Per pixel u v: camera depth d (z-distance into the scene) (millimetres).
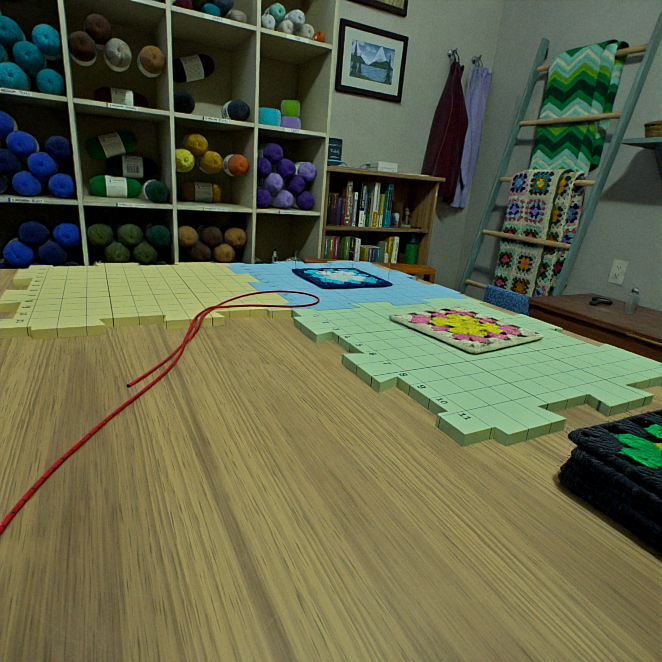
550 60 2372
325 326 497
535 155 2393
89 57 1539
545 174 2229
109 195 1891
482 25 2582
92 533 206
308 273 737
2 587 177
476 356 443
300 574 194
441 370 401
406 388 371
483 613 183
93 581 182
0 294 548
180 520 218
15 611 168
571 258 2089
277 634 167
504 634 175
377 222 2434
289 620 173
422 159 2688
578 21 2223
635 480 231
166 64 1637
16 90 1441
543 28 2393
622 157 2092
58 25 1700
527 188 2317
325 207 2197
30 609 169
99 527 210
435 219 2882
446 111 2516
